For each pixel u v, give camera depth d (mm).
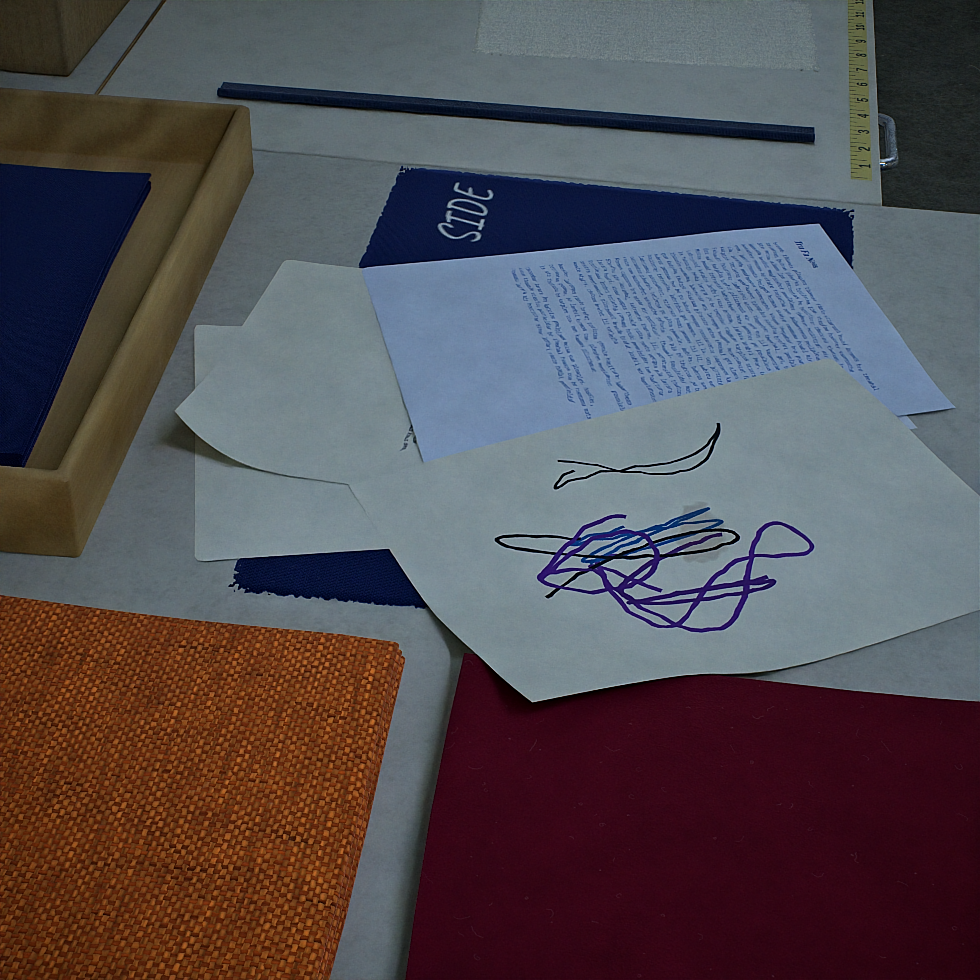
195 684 800
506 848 725
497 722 780
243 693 795
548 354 1028
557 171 1209
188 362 1022
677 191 1191
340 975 694
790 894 710
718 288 1090
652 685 799
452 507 917
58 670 805
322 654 814
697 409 988
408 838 749
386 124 1258
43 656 811
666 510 920
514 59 1346
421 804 764
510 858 721
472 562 886
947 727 785
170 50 1345
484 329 1046
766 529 911
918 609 866
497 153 1228
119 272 1081
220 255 1115
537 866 717
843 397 1002
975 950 691
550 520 912
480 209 1165
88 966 680
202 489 929
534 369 1015
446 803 743
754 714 787
